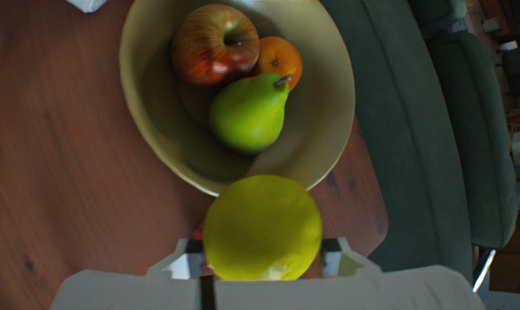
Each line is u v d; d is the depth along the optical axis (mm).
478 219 567
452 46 500
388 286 129
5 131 209
